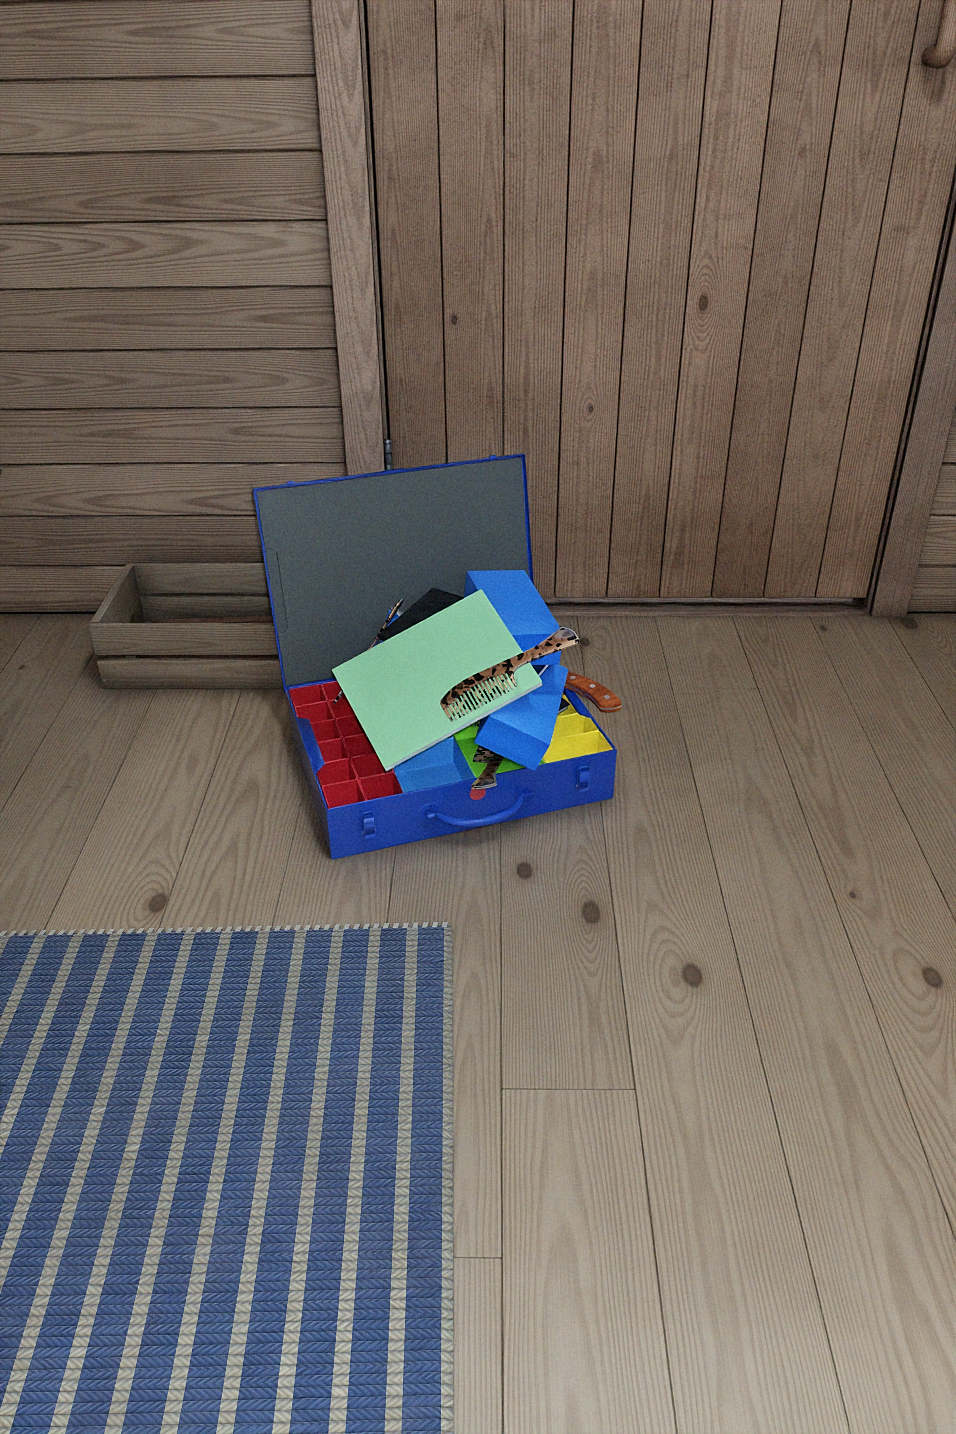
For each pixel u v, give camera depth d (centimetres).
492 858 144.4
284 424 180.2
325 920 135.1
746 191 159.7
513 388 176.5
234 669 176.8
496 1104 113.0
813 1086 114.5
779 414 178.4
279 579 159.7
